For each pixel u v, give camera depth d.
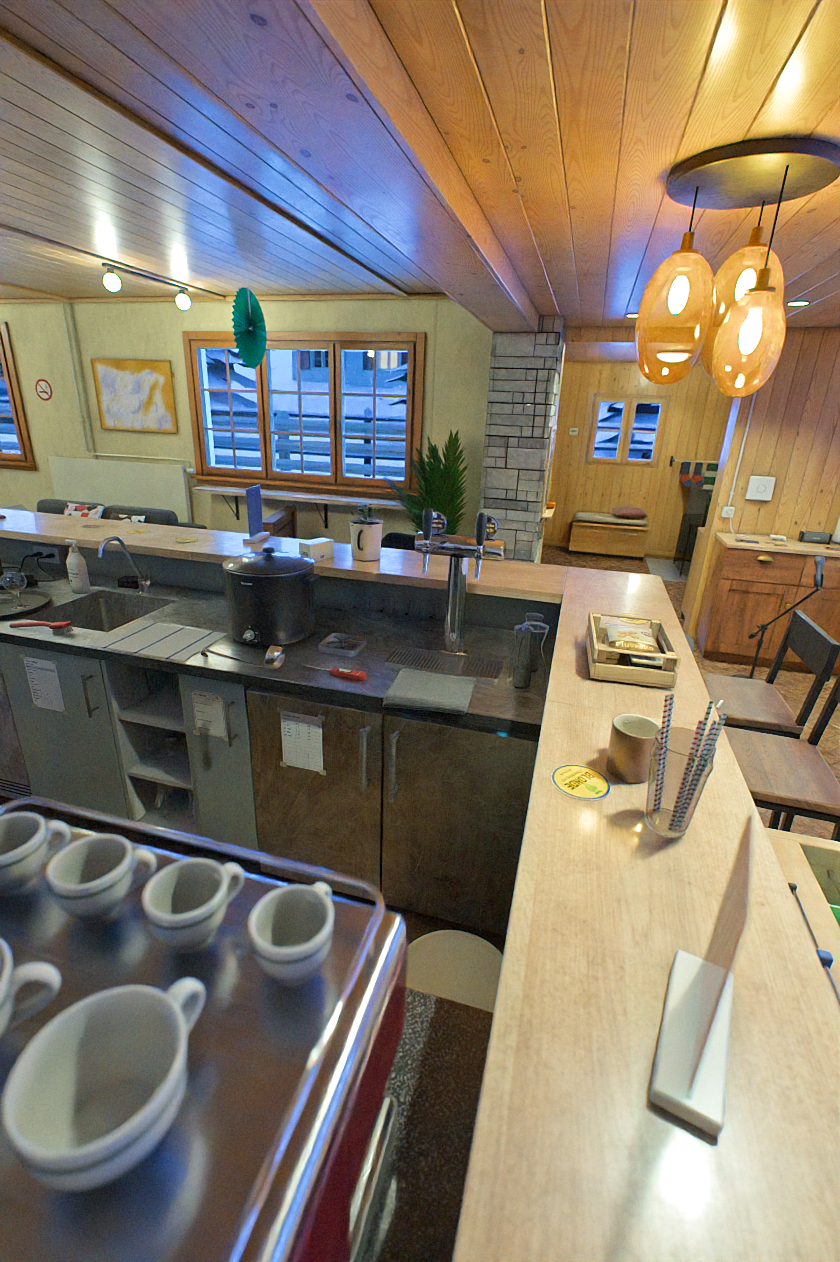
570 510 7.659
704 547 4.559
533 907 0.732
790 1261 0.432
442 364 4.536
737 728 1.977
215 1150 0.336
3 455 5.998
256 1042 0.394
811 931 0.980
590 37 0.965
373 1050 0.420
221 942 0.465
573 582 2.145
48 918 0.481
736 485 4.257
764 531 4.309
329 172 1.308
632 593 2.040
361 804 1.930
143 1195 0.316
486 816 1.805
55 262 3.802
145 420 5.462
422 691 1.735
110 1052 0.362
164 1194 0.317
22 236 3.111
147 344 5.210
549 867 0.798
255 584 1.927
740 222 1.844
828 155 1.306
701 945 0.689
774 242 2.036
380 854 1.986
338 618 2.328
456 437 4.535
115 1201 0.313
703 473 7.043
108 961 0.446
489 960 1.417
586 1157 0.488
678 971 0.635
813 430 4.010
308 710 1.856
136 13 0.790
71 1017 0.346
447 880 1.939
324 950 0.422
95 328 5.299
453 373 4.536
